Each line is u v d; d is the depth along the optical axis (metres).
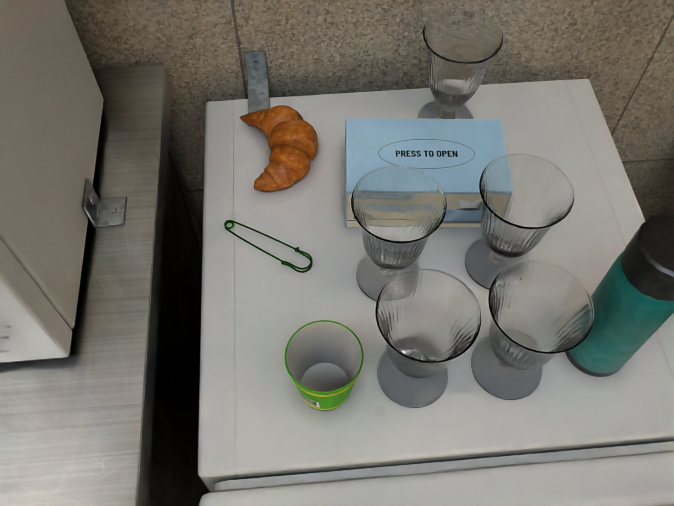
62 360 0.683
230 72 0.949
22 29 0.605
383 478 0.679
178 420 0.893
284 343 0.748
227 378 0.726
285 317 0.765
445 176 0.776
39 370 0.677
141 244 0.756
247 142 0.900
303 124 0.850
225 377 0.727
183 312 0.985
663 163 1.219
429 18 0.899
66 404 0.659
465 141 0.804
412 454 0.685
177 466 0.866
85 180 0.754
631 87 1.044
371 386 0.722
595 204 0.849
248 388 0.720
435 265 0.801
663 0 0.906
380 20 0.895
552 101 0.941
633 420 0.703
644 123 1.120
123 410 0.656
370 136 0.807
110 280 0.732
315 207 0.845
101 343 0.693
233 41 0.903
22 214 0.577
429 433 0.696
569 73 1.007
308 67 0.953
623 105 1.078
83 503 0.611
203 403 0.712
